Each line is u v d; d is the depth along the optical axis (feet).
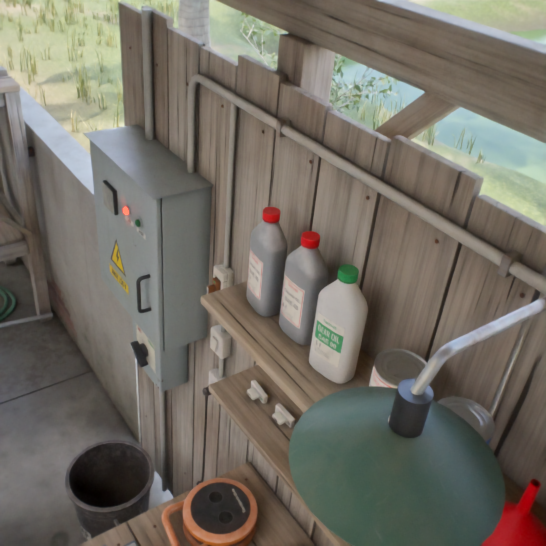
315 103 4.225
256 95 4.765
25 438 10.186
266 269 4.489
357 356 4.138
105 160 6.226
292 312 4.419
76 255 10.360
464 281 3.570
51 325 12.504
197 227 5.878
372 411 2.626
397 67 3.749
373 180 3.853
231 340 6.235
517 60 3.106
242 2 4.854
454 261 3.609
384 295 4.171
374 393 2.866
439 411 2.790
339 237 4.401
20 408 10.694
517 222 3.178
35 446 10.072
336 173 4.242
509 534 3.214
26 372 11.396
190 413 7.762
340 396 2.903
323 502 2.443
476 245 3.326
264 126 4.788
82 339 11.576
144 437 9.708
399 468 2.423
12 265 14.067
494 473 2.623
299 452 2.638
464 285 3.578
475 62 3.303
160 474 9.521
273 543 5.898
